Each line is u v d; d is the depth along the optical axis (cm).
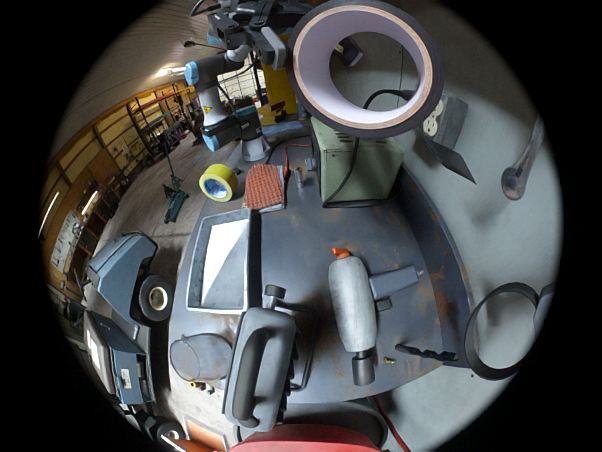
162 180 271.8
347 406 18.5
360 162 26.2
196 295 24.8
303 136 63.8
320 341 20.0
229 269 29.1
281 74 78.5
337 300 19.6
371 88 35.4
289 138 63.3
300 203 38.4
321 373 16.4
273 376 7.2
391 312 21.0
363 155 24.8
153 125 443.2
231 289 26.5
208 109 30.5
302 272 27.9
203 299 25.2
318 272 27.6
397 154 23.9
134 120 314.6
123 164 334.0
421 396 11.1
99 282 30.1
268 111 75.8
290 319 10.4
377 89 32.3
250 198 38.9
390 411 17.5
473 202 13.0
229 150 279.4
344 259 22.3
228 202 42.0
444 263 18.9
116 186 297.8
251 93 802.0
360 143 24.3
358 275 20.2
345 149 24.1
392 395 22.5
